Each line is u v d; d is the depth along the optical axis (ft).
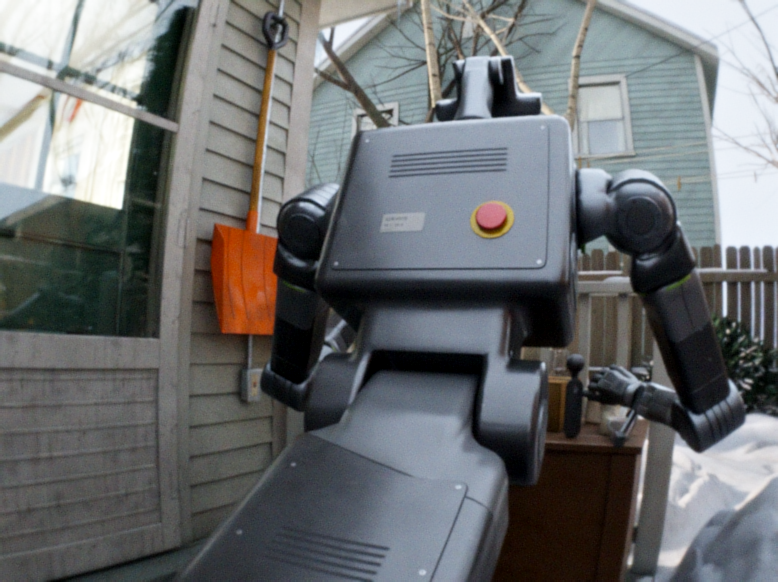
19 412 3.809
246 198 6.645
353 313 2.189
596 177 2.083
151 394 5.125
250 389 6.447
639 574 4.771
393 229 2.048
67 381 4.272
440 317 1.897
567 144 2.007
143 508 4.899
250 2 6.518
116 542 4.511
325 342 3.475
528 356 18.504
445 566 1.105
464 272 1.873
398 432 1.595
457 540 1.177
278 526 1.284
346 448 1.583
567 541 3.866
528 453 1.593
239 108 6.494
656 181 1.965
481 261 1.865
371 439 1.599
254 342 6.758
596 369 17.205
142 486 4.922
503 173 2.004
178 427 5.499
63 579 3.967
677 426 2.455
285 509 1.345
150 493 5.001
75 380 4.349
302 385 3.105
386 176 2.185
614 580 3.613
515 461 1.610
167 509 5.136
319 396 1.880
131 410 4.891
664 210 1.953
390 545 1.185
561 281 1.752
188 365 5.674
